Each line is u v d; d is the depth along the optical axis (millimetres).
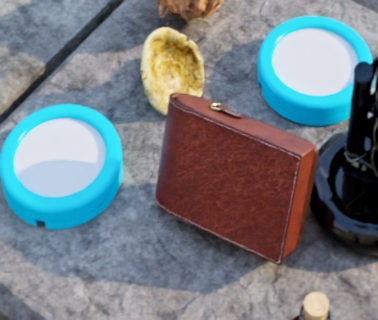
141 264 727
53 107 801
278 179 683
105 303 707
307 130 805
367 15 888
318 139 799
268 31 880
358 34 873
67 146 779
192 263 726
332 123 806
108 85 845
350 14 890
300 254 728
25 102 842
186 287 713
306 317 580
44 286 718
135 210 758
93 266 727
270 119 814
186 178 722
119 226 749
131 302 707
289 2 903
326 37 848
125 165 787
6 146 776
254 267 722
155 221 751
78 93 840
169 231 745
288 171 678
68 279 721
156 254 732
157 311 701
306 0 904
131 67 857
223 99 830
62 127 792
